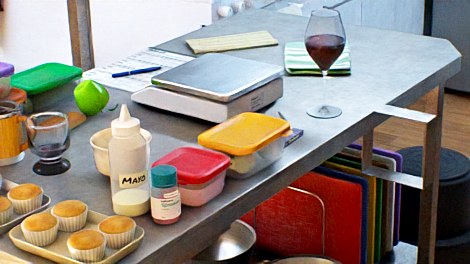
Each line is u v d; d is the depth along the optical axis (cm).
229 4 328.4
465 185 294.0
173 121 208.5
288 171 185.8
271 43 258.9
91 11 356.0
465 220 299.0
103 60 360.6
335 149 200.1
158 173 160.1
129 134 161.1
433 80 235.7
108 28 353.4
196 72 214.0
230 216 171.8
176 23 331.9
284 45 259.4
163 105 211.9
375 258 272.3
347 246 261.6
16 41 379.7
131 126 160.8
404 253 281.1
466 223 300.0
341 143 201.8
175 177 161.1
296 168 188.1
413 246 284.9
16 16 374.7
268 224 277.0
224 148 177.0
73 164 188.2
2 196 174.7
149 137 181.5
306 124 204.8
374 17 425.4
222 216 169.6
